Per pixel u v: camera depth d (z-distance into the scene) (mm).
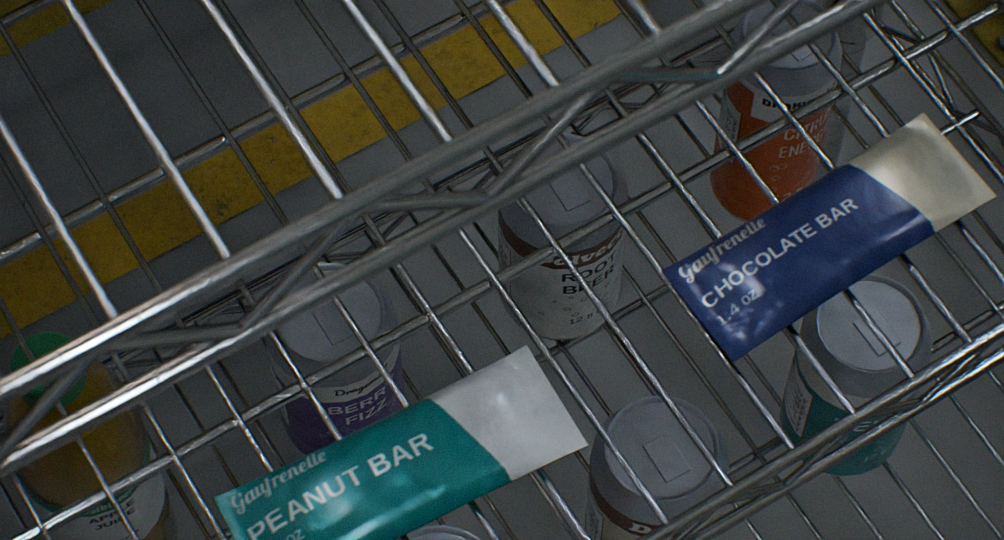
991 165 849
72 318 1493
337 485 769
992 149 1557
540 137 497
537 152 498
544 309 1166
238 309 1230
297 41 1600
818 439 794
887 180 828
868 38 1343
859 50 1364
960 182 836
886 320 1077
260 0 1618
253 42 1600
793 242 814
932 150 843
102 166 1551
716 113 1571
